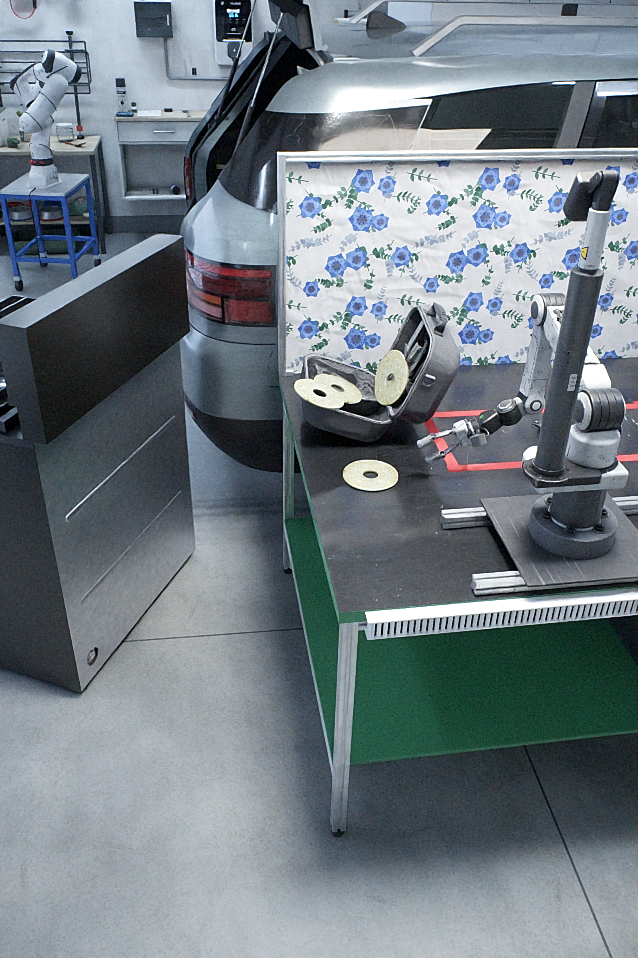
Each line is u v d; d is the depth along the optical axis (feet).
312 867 6.141
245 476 10.640
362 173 6.938
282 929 5.750
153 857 6.184
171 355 7.771
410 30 9.088
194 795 6.641
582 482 5.022
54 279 16.681
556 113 13.339
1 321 5.579
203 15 17.256
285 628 8.286
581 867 6.184
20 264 17.410
